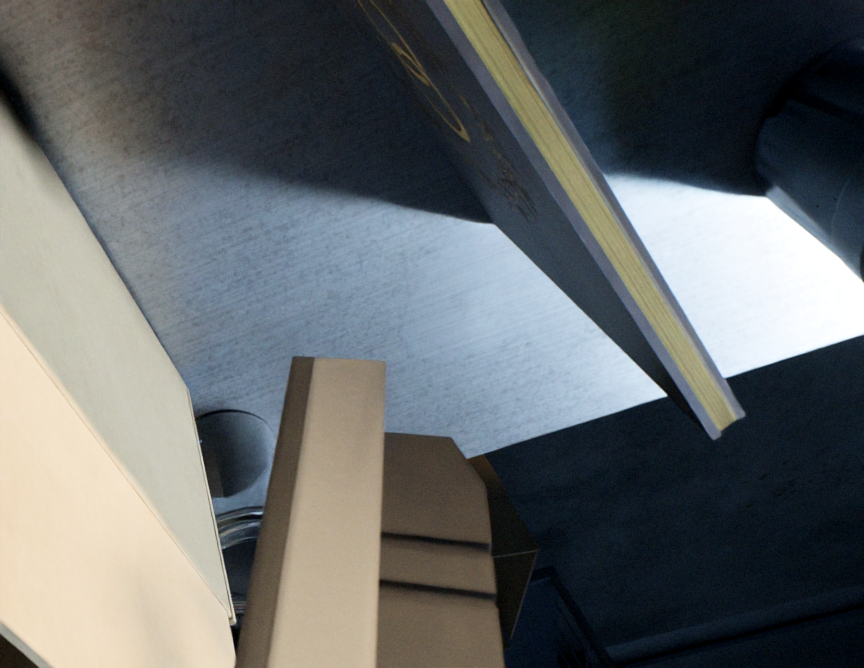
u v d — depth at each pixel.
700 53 0.369
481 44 0.189
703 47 0.367
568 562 1.976
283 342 0.469
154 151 0.389
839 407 1.661
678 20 0.359
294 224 0.418
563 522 1.871
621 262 0.230
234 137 0.386
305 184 0.404
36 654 0.167
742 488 1.819
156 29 0.352
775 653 2.151
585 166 0.209
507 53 0.190
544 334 0.474
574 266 0.274
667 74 0.375
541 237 0.296
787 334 0.482
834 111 0.351
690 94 0.382
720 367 0.497
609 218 0.220
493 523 1.416
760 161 0.394
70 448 0.238
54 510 0.206
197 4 0.346
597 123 0.389
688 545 1.952
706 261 0.445
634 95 0.381
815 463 1.773
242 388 0.491
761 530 1.925
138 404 0.342
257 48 0.359
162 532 0.293
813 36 0.366
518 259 0.439
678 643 2.243
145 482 0.300
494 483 1.488
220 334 0.463
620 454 1.726
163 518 0.302
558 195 0.215
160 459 0.338
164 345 0.467
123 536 0.249
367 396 0.051
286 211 0.413
